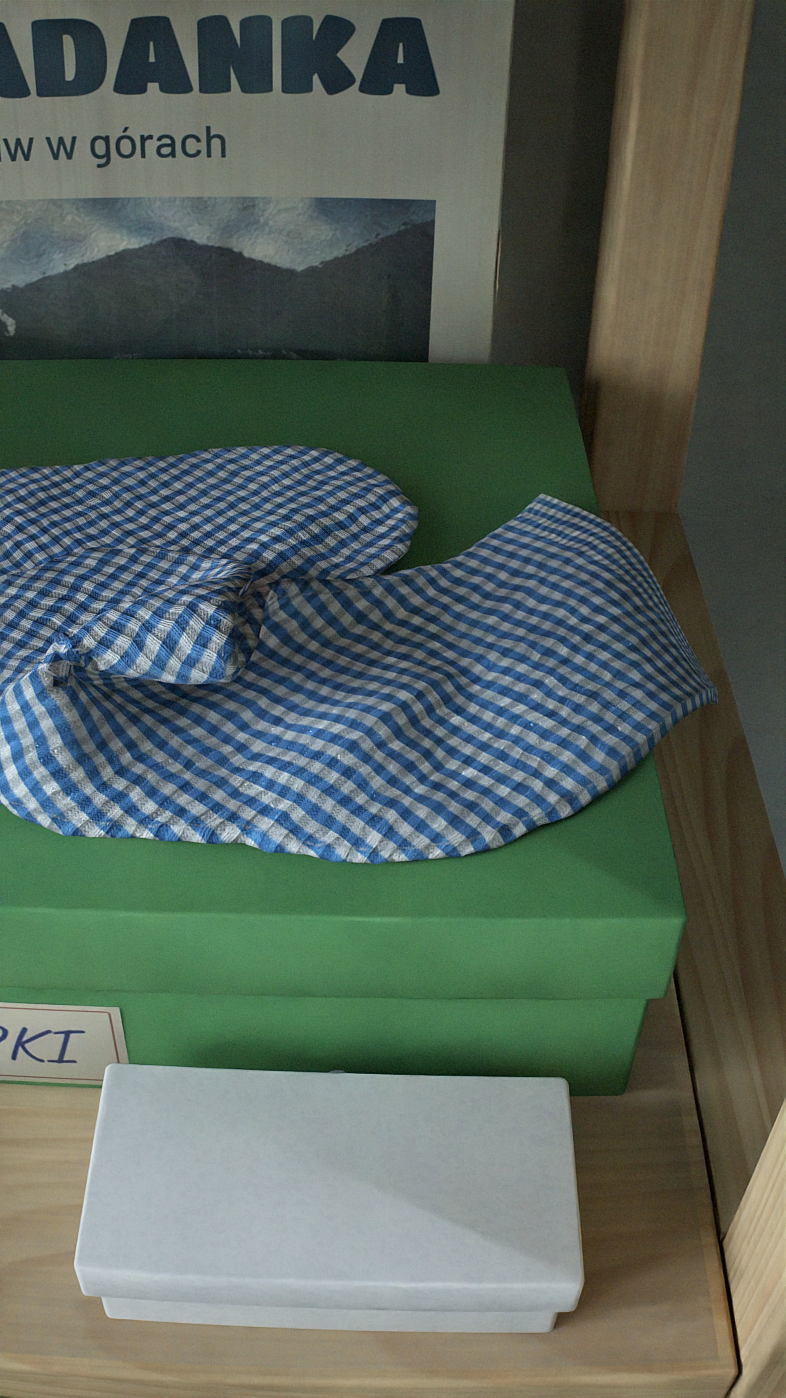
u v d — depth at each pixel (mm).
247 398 508
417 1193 319
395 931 327
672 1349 321
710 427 645
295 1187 319
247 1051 363
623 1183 357
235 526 432
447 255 519
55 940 329
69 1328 321
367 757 352
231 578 365
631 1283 335
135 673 346
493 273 524
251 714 369
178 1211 313
